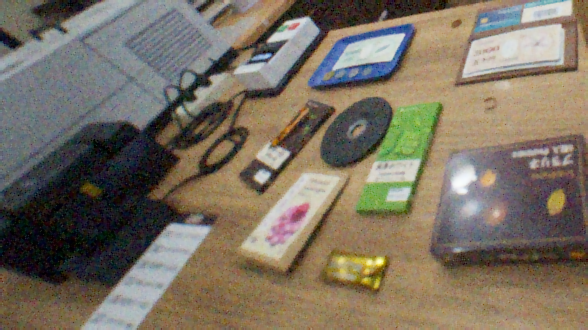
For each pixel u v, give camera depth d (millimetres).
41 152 720
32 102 720
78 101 769
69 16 1401
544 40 581
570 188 362
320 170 554
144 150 698
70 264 560
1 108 690
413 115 565
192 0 1619
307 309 407
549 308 323
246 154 673
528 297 336
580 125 453
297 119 653
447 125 539
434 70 652
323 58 847
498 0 751
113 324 497
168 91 900
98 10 949
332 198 503
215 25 1551
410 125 551
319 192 515
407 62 704
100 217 565
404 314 365
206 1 1637
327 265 431
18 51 902
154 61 884
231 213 569
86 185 564
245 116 780
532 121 486
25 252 571
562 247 326
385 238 436
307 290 424
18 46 1011
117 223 579
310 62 857
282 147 629
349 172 540
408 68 687
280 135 639
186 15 960
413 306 367
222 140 736
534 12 660
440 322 347
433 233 380
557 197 360
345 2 1779
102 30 817
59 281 594
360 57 769
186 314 464
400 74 682
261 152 640
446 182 422
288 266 440
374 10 1951
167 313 476
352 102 672
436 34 741
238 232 533
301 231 468
